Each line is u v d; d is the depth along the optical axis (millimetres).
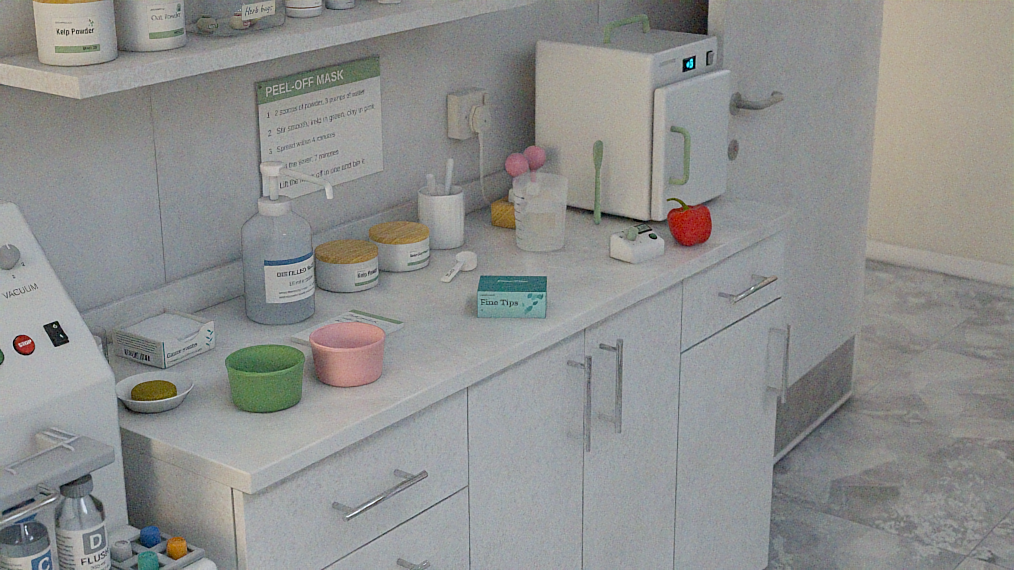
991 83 5224
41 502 1714
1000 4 5136
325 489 2103
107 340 2377
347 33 2404
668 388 2822
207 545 2045
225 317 2490
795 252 3885
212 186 2512
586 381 2515
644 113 2887
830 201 4029
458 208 2811
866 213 4395
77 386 1930
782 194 3748
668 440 2861
